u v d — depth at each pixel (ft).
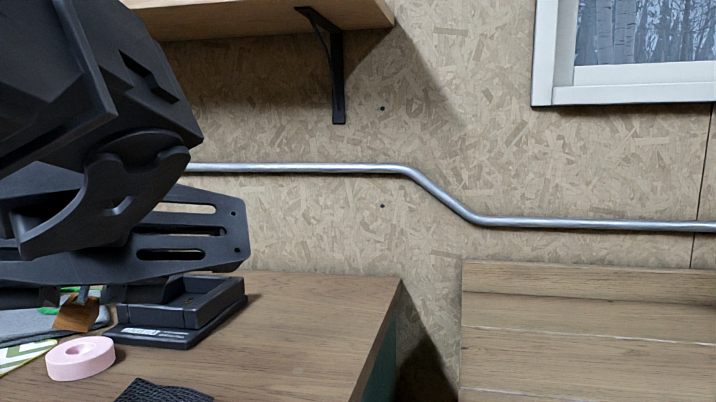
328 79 2.630
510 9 2.356
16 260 0.671
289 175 2.806
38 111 0.337
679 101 2.201
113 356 1.813
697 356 1.873
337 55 2.571
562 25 2.495
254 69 2.711
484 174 2.559
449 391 2.887
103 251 0.692
